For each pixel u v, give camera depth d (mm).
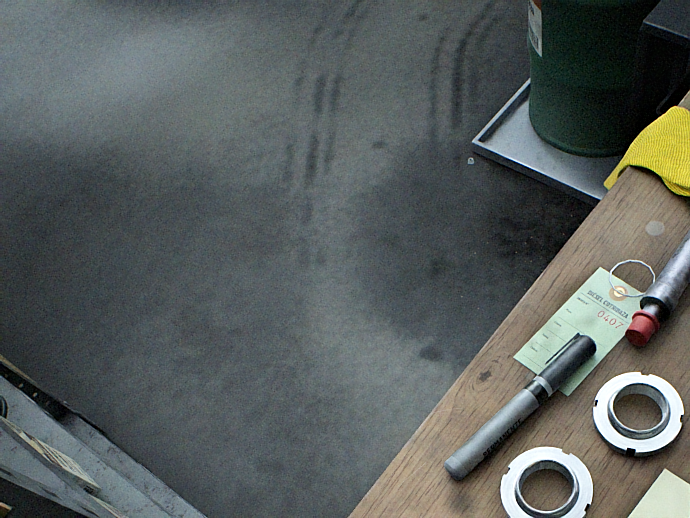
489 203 1607
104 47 1991
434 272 1553
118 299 1634
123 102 1890
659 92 1491
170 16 2007
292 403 1474
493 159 1650
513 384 434
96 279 1665
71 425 1401
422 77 1785
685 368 425
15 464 528
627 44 1336
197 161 1769
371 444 1418
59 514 411
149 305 1616
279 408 1473
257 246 1641
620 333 438
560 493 406
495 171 1640
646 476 404
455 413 432
